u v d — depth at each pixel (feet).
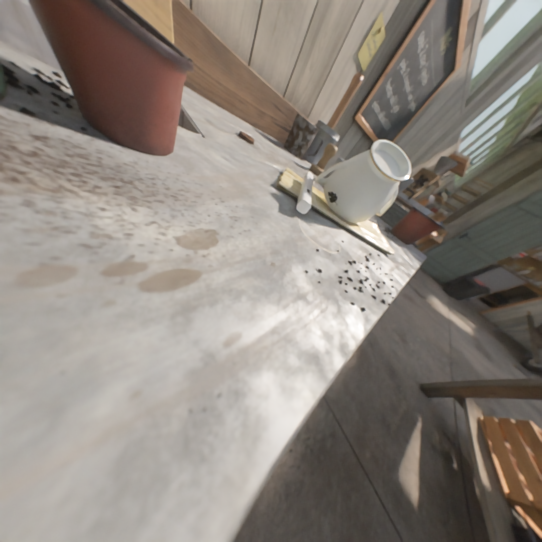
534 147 10.322
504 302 15.262
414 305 7.887
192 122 0.823
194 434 0.167
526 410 6.181
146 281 0.234
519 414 5.808
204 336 0.224
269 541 1.872
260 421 0.196
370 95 2.247
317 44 1.611
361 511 2.362
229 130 1.093
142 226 0.292
